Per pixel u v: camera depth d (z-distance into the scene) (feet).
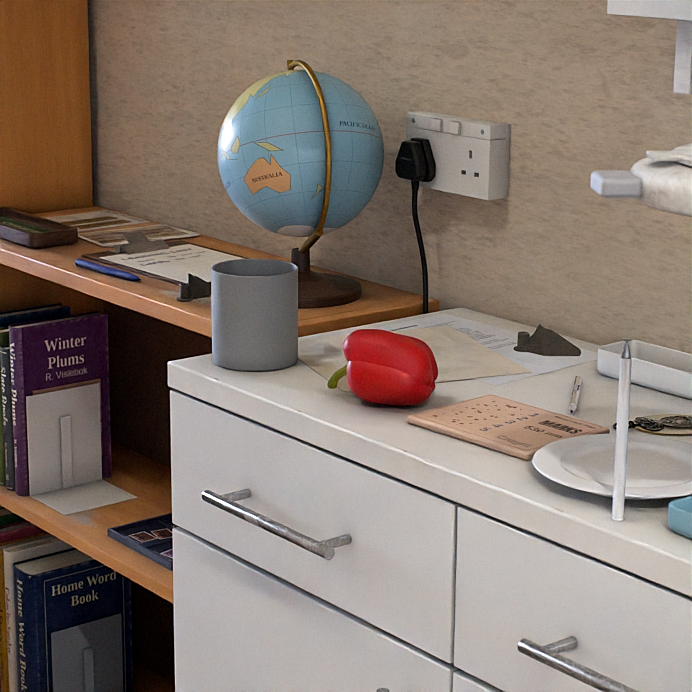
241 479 5.769
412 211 6.856
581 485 4.646
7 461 8.308
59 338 8.204
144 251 7.754
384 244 7.275
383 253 7.289
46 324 8.145
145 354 8.735
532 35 6.421
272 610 5.742
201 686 6.170
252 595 5.823
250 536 5.778
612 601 4.496
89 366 8.340
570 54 6.286
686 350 6.067
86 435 8.390
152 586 7.297
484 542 4.855
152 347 8.673
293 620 5.654
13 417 8.197
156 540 7.695
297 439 5.508
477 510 4.851
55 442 8.289
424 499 5.034
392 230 7.220
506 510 4.753
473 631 4.951
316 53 7.439
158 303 6.871
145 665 9.212
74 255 7.721
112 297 7.142
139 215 8.756
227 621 5.970
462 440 5.179
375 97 7.177
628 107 6.108
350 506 5.319
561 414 5.355
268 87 6.683
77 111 8.798
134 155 8.708
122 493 8.303
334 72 7.363
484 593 4.888
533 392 5.681
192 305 6.819
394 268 7.247
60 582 8.405
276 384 5.745
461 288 6.939
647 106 6.039
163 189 8.545
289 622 5.674
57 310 8.584
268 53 7.706
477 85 6.691
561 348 6.131
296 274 5.914
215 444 5.861
